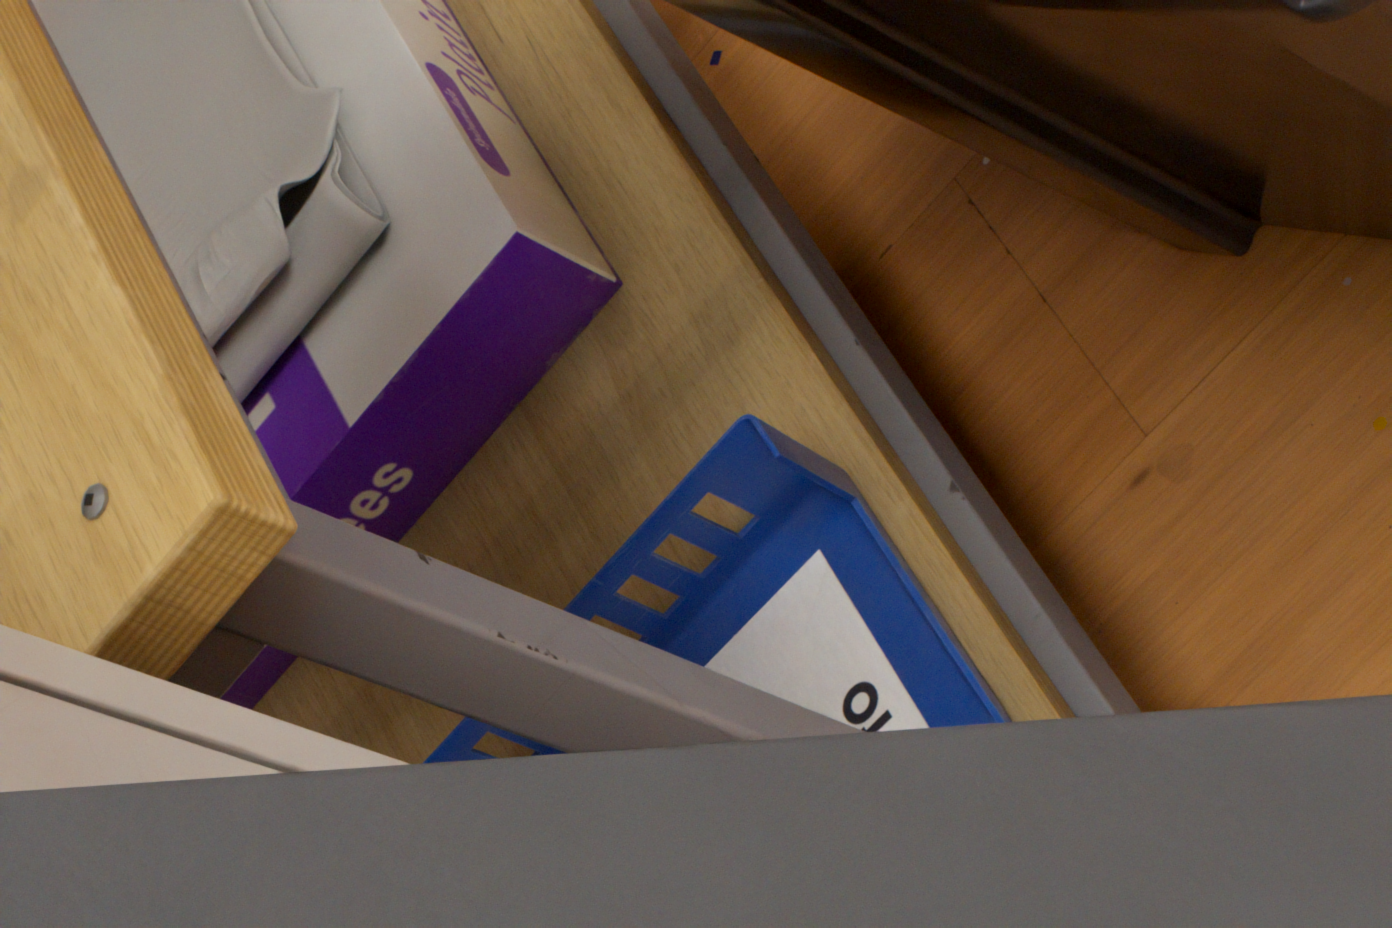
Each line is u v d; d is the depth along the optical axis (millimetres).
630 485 1508
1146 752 93
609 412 1527
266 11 1632
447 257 1517
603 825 93
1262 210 1502
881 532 1391
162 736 832
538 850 92
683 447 1491
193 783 98
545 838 93
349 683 1609
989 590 1379
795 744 96
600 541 1514
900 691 1373
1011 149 1443
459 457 1578
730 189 1529
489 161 1527
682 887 89
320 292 1549
